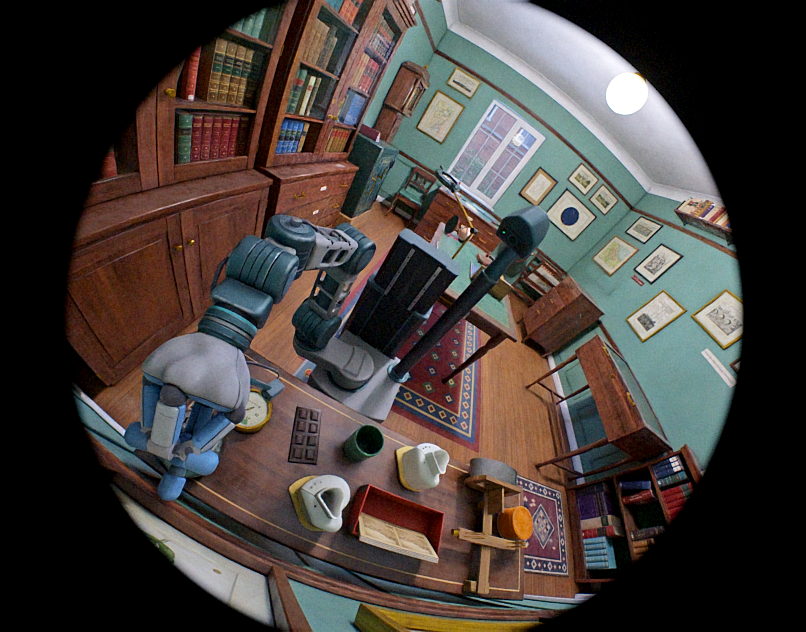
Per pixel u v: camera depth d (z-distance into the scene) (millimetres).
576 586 1136
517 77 2497
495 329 1429
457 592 388
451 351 2266
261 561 175
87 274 486
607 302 2776
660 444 1235
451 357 2206
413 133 3315
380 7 945
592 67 1555
